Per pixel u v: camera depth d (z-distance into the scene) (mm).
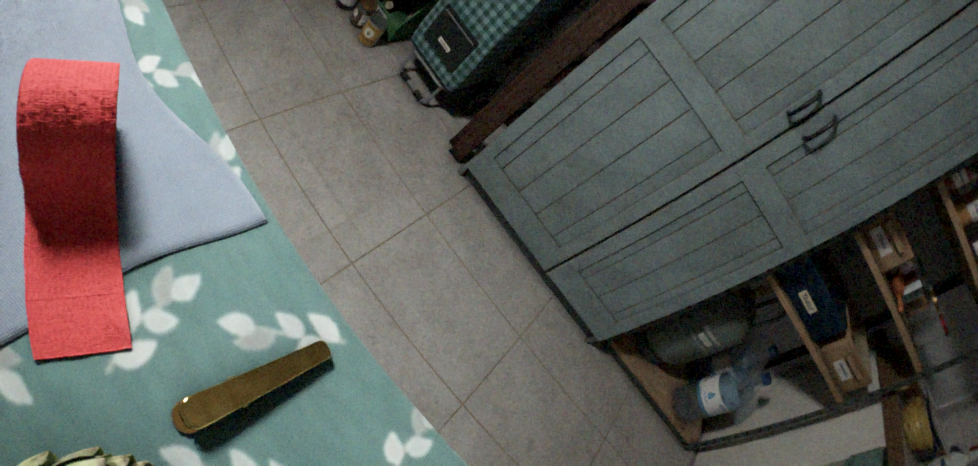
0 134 149
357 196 1348
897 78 879
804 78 1007
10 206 143
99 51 209
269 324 219
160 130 222
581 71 1294
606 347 1715
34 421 114
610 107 1295
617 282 1484
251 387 187
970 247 999
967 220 980
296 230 1159
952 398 1408
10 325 123
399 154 1542
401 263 1336
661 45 1158
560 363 1533
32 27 178
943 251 1315
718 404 1580
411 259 1366
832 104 986
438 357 1250
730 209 1217
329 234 1223
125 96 213
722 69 1106
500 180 1566
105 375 147
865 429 1202
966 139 825
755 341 1849
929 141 881
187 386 173
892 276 1201
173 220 207
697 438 1712
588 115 1337
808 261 1253
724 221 1237
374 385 241
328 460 200
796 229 1130
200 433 166
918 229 1353
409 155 1570
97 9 216
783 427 1518
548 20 1756
